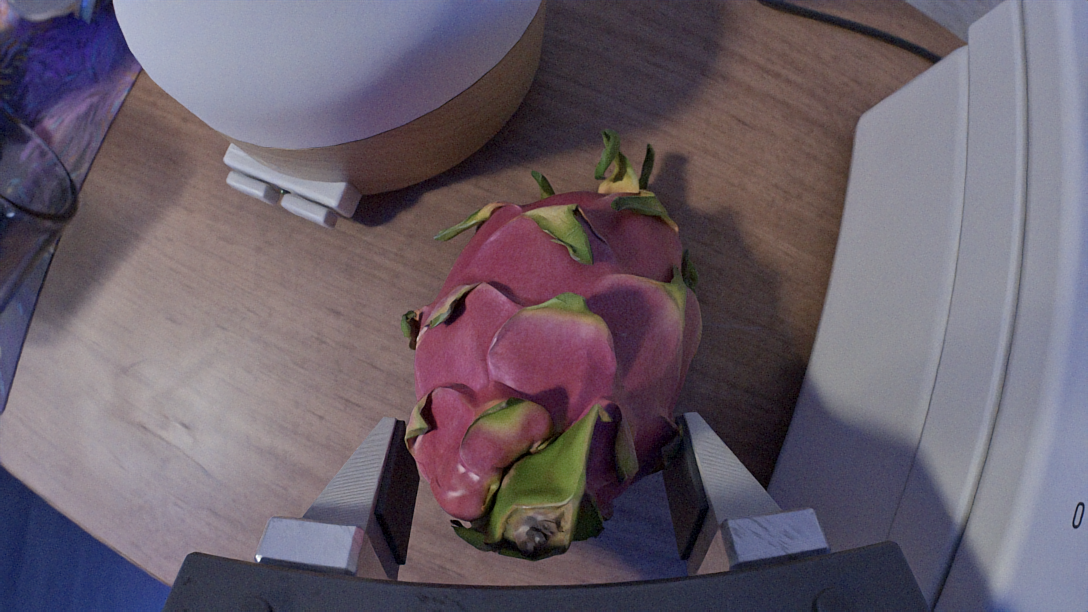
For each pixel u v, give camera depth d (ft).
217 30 0.288
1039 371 0.255
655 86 0.653
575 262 0.371
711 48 0.665
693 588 0.213
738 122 0.654
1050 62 0.289
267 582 0.210
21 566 2.854
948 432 0.322
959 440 0.308
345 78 0.337
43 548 2.893
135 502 0.559
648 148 0.569
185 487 0.567
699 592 0.211
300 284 0.604
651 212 0.455
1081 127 0.262
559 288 0.359
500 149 0.633
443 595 0.213
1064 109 0.272
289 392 0.590
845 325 0.532
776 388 0.620
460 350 0.347
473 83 0.438
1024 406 0.259
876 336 0.466
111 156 0.606
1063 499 0.231
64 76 0.612
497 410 0.283
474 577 0.578
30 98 0.605
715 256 0.633
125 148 0.609
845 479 0.432
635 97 0.650
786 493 0.524
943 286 0.385
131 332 0.584
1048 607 0.223
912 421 0.372
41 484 0.549
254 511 0.570
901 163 0.496
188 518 0.562
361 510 0.311
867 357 0.470
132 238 0.597
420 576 0.574
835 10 0.689
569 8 0.660
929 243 0.418
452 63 0.383
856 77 0.676
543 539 0.260
